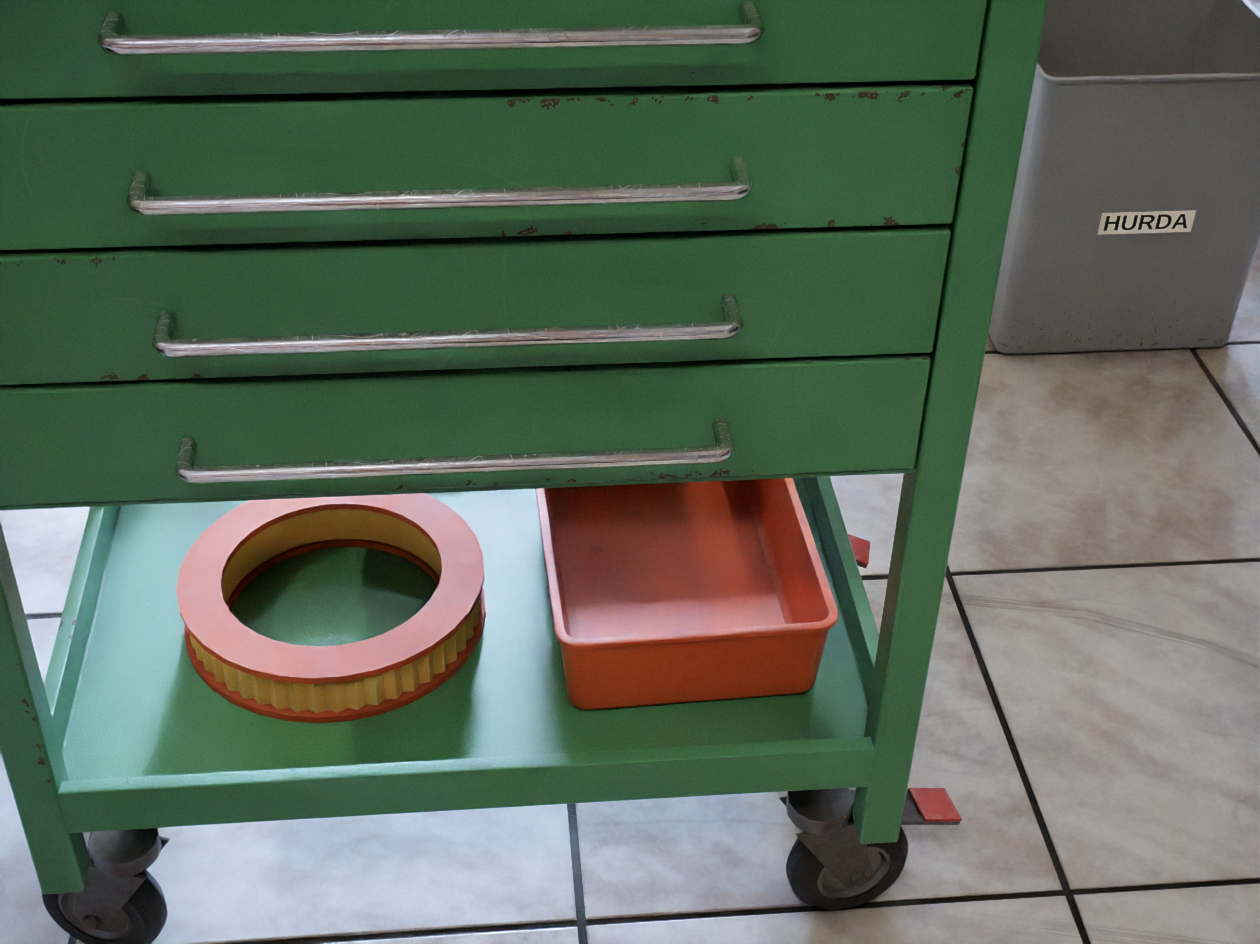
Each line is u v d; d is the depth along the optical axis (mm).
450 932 1335
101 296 904
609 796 1185
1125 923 1353
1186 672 1586
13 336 914
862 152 894
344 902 1353
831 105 876
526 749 1220
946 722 1528
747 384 979
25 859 1382
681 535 1412
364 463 949
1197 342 2028
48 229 877
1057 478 1824
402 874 1377
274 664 1219
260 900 1354
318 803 1161
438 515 1360
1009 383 1970
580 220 903
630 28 807
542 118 865
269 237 892
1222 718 1539
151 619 1322
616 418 985
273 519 1352
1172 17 2061
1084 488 1811
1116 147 1851
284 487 993
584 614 1331
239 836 1405
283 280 909
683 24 841
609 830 1419
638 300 937
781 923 1346
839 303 951
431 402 966
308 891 1362
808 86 875
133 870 1223
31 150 850
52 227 877
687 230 913
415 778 1155
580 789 1177
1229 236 1937
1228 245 1945
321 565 1378
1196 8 2057
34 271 891
